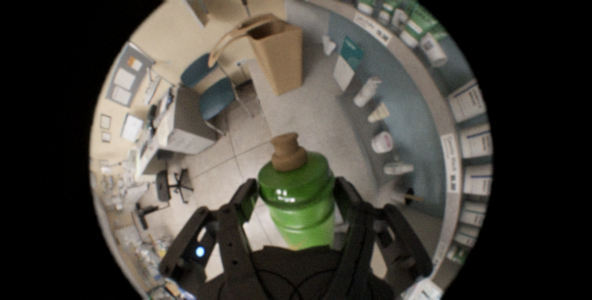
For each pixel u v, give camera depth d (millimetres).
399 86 220
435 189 174
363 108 384
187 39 350
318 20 268
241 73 1174
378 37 76
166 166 1432
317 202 83
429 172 202
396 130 326
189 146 1062
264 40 166
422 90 67
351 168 372
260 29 252
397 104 269
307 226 90
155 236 1407
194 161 1389
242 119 1372
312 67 412
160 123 671
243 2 199
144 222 1371
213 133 1320
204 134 1118
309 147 387
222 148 1363
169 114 659
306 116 395
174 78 636
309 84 405
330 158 379
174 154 1444
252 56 982
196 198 1345
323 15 235
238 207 71
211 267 1242
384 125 372
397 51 66
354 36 243
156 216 1423
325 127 388
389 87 265
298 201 77
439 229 105
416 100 181
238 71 1119
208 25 351
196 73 701
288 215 84
